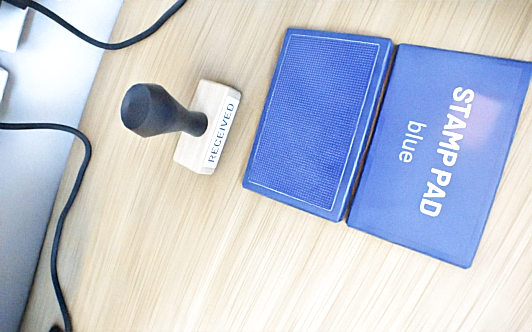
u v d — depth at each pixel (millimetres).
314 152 178
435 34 163
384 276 168
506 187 144
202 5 244
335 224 183
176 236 239
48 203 329
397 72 166
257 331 201
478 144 145
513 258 140
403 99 164
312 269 187
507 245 142
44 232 338
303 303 188
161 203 248
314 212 179
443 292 153
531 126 140
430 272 157
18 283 336
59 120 302
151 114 157
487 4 152
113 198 278
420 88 160
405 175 161
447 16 161
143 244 255
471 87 148
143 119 157
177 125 179
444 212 151
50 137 301
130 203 266
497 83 143
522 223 139
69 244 309
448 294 152
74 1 265
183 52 249
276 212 201
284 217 198
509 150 141
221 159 223
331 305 180
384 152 167
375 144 169
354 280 175
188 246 232
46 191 321
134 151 268
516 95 139
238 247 212
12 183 288
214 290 219
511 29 146
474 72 148
